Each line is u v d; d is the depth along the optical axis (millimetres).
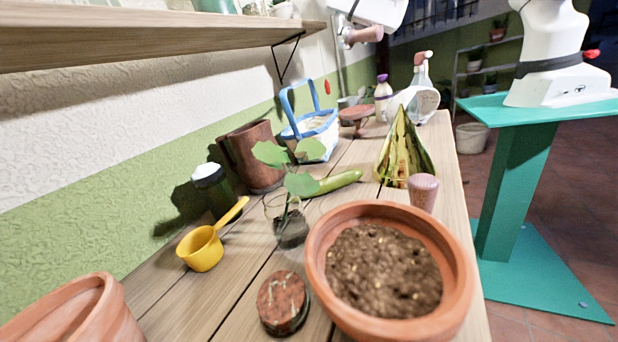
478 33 2213
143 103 397
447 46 2401
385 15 468
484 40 2217
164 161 433
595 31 4523
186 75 465
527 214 1123
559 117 521
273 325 209
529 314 765
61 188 312
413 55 2617
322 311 228
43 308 218
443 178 369
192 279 322
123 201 377
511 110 626
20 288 284
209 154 522
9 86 270
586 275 820
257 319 240
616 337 660
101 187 351
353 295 149
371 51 1875
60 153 310
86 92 331
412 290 140
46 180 300
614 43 3386
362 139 638
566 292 782
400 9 459
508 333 736
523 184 733
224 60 548
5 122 268
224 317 254
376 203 201
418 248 168
